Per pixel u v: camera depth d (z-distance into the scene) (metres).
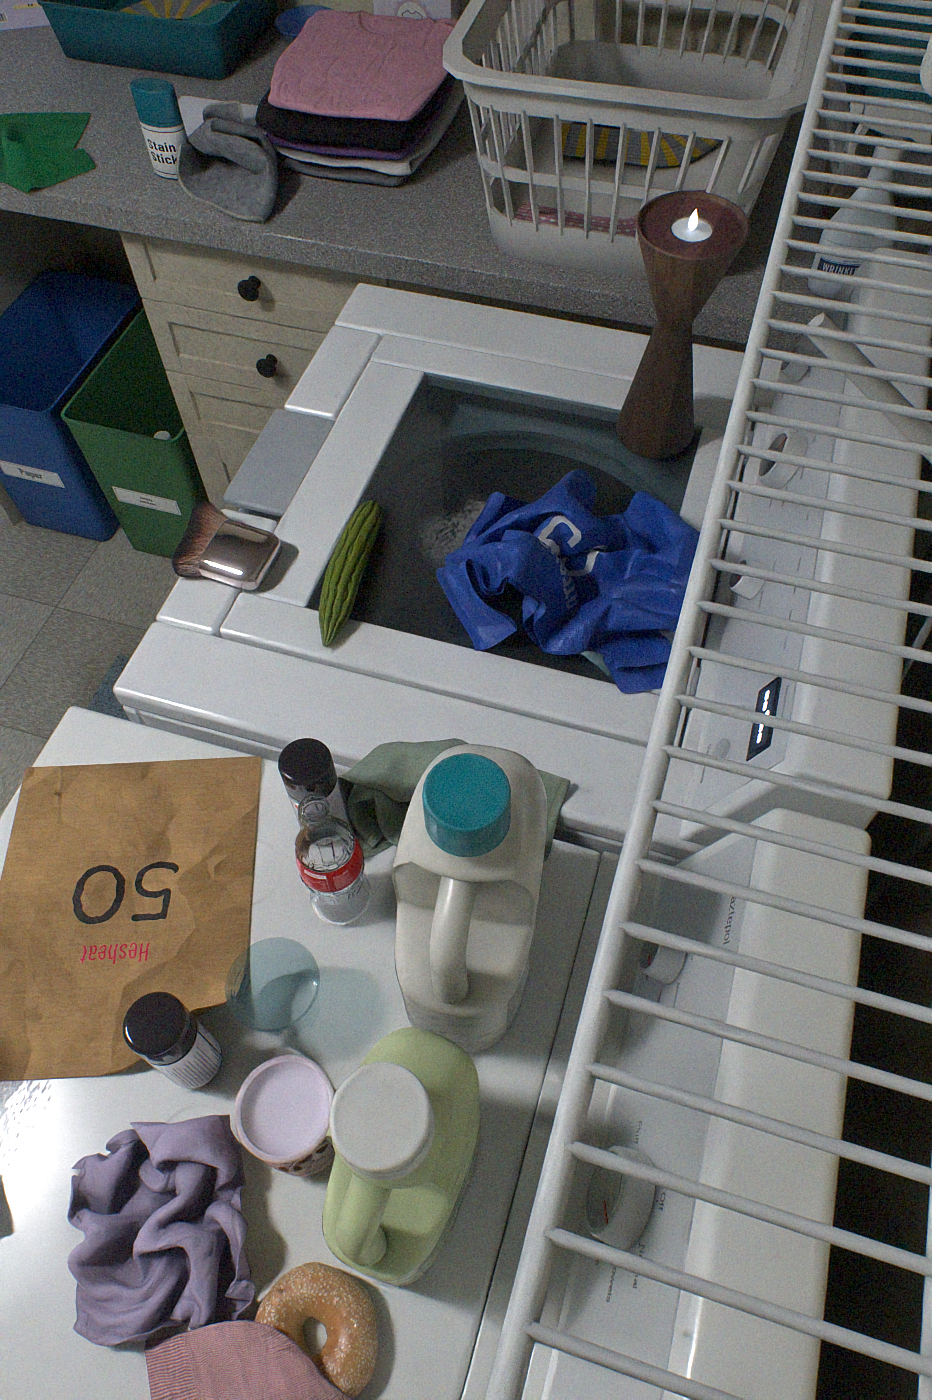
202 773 0.912
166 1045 0.663
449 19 1.501
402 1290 0.689
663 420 1.079
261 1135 0.673
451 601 0.990
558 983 0.803
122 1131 0.723
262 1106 0.683
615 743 0.925
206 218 1.401
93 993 0.804
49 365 2.275
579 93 1.093
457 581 0.961
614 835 0.890
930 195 0.377
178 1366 0.658
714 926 0.710
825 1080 0.604
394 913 0.838
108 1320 0.662
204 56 1.576
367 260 1.366
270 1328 0.647
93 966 0.816
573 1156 0.196
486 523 1.035
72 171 1.467
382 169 1.406
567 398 1.183
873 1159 0.194
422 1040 0.595
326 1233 0.615
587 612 0.960
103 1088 0.765
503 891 0.635
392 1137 0.497
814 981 0.213
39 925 0.836
